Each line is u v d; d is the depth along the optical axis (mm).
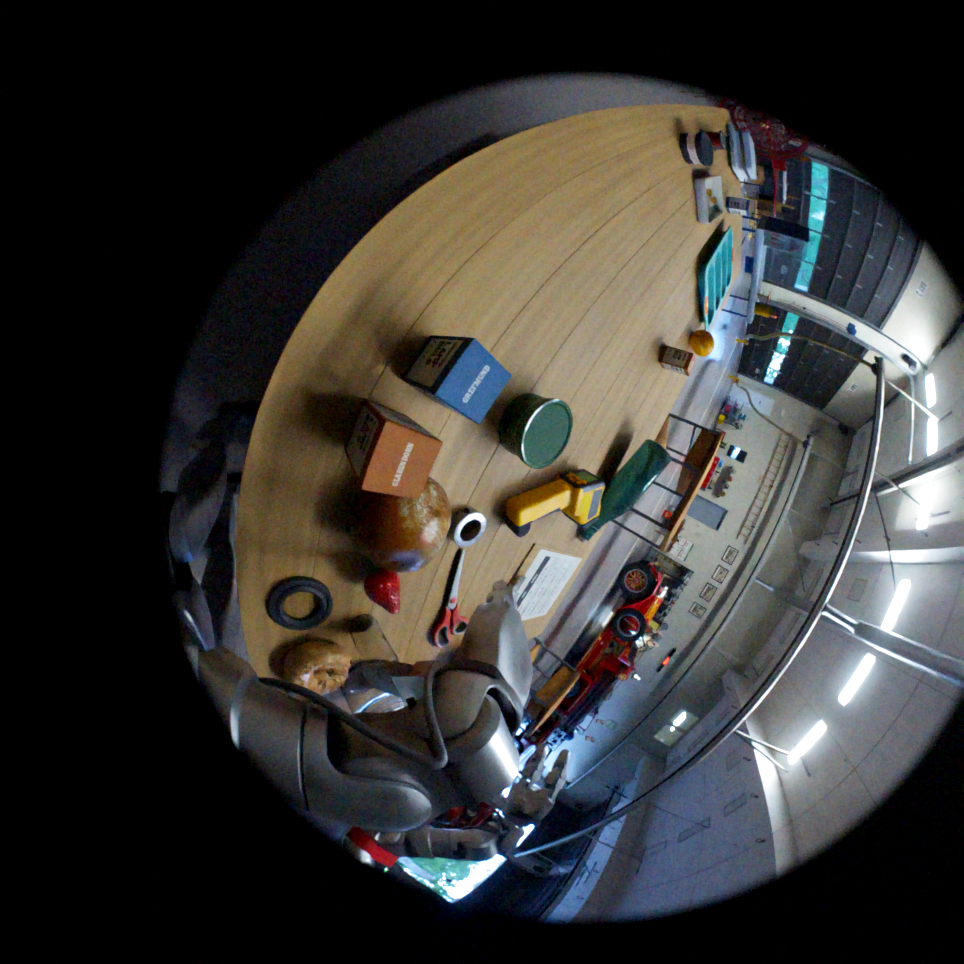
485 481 306
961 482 1486
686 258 405
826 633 4689
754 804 2013
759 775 2651
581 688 6926
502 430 279
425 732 69
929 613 1624
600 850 3917
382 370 149
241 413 294
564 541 595
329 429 133
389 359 149
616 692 9611
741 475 9613
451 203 102
